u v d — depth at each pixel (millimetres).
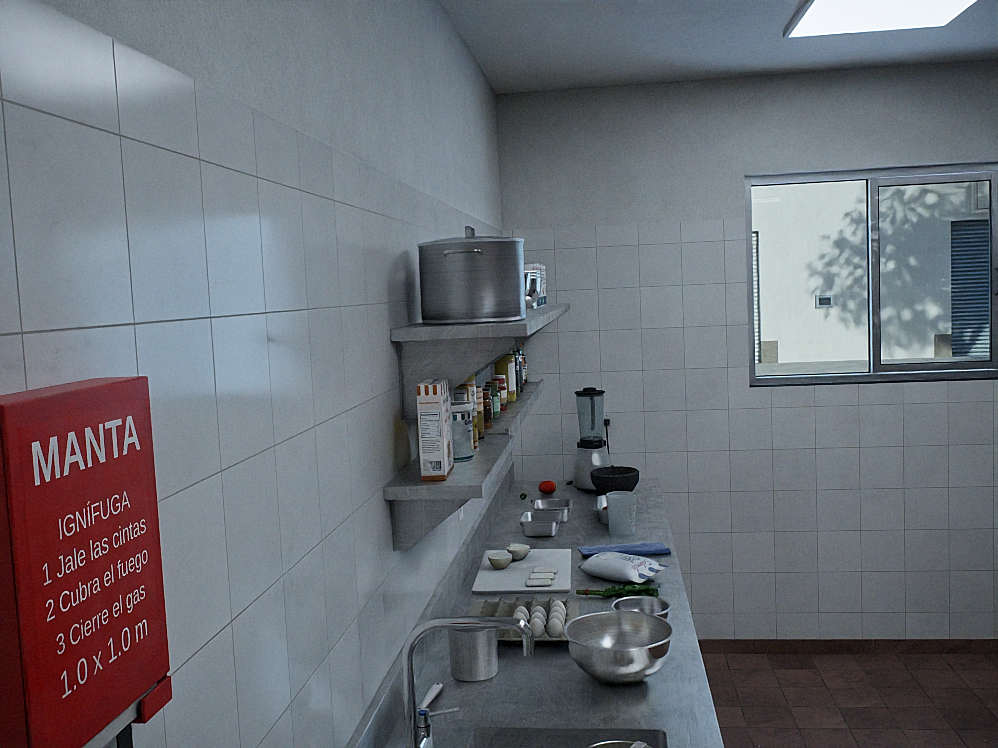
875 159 4423
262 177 1438
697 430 4624
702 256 4552
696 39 3731
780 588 4643
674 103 4507
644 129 4533
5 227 820
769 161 4479
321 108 1751
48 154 888
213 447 1229
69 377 909
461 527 3143
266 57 1473
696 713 2051
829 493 4577
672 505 4670
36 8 877
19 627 736
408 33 2565
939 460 4504
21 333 837
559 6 3209
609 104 4542
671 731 1974
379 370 2115
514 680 2267
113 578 869
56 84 905
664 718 2034
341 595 1768
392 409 2226
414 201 2566
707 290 4562
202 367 1204
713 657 4653
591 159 4574
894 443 4522
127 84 1040
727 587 4672
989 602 4533
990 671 4347
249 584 1332
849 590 4605
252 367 1371
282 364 1496
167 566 1092
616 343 4634
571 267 4628
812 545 4607
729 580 4668
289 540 1499
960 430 4482
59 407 795
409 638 1808
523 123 4597
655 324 4605
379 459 2087
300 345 1586
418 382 2309
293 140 1587
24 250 846
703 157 4512
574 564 3189
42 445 768
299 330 1583
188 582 1144
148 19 1093
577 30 3521
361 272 1992
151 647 934
